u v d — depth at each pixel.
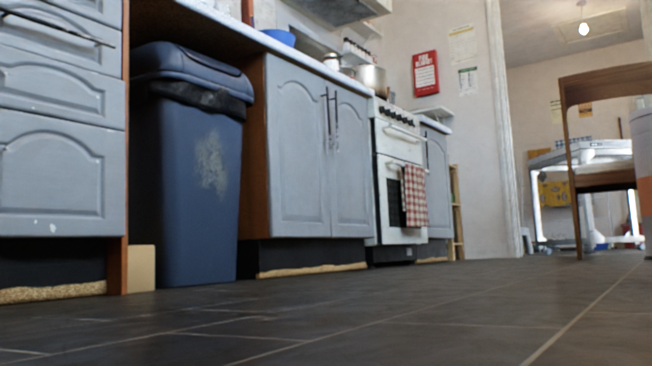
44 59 1.253
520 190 6.277
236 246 1.860
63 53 1.319
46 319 0.826
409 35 4.268
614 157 4.161
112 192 1.365
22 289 1.231
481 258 3.785
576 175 2.592
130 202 1.706
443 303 0.785
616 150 3.730
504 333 0.489
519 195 6.592
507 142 3.771
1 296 1.189
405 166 2.807
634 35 5.912
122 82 1.432
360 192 2.539
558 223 6.321
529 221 6.500
